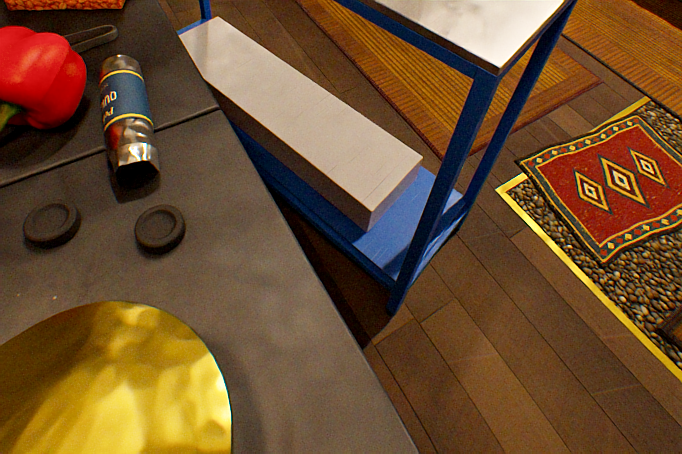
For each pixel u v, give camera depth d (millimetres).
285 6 2090
